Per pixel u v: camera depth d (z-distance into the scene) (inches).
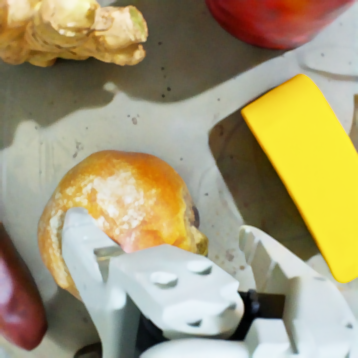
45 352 10.00
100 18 3.61
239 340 2.25
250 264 4.97
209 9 6.21
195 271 2.69
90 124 7.65
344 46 6.08
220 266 7.78
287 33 4.83
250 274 7.68
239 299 2.40
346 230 5.16
